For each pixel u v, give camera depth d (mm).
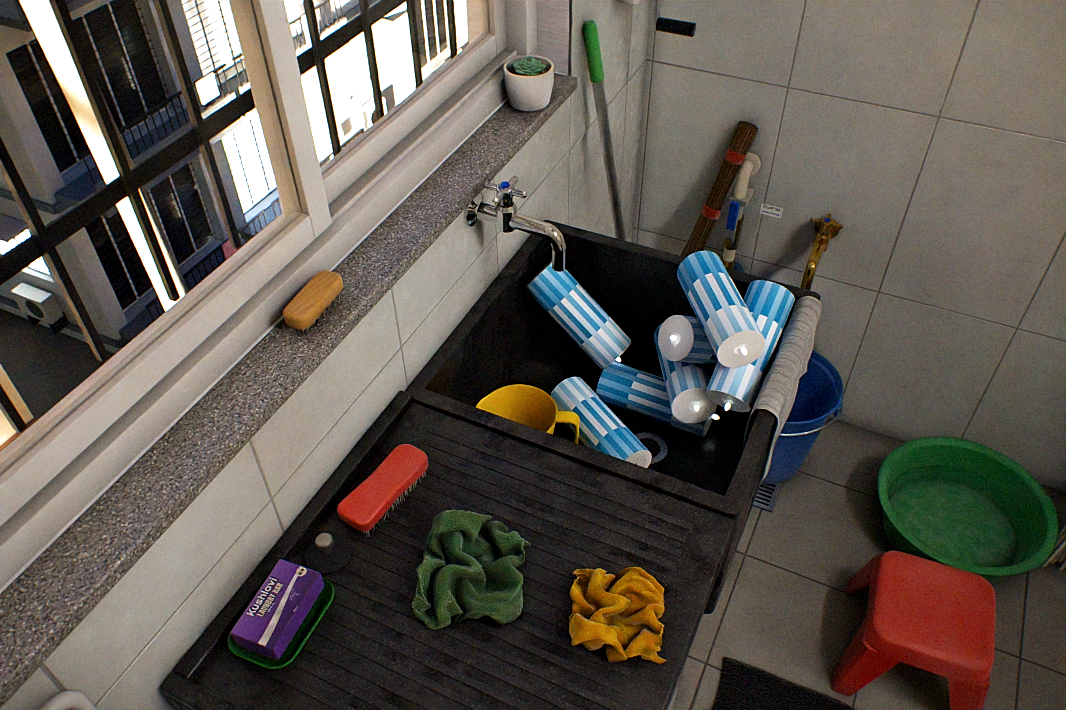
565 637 1025
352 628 1036
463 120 1367
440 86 1350
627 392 1539
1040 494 1993
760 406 1270
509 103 1471
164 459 924
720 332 1305
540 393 1462
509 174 1427
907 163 1800
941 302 1971
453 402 1291
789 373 1319
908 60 1670
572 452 1219
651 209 2163
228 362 1019
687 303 1569
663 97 1951
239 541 1033
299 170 1050
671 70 1900
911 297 1997
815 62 1751
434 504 1164
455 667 1001
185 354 963
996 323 1945
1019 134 1667
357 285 1129
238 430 952
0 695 748
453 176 1311
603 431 1458
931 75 1669
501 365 1584
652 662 1001
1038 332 1913
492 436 1250
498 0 1438
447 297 1353
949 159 1756
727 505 1150
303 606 1009
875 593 1749
